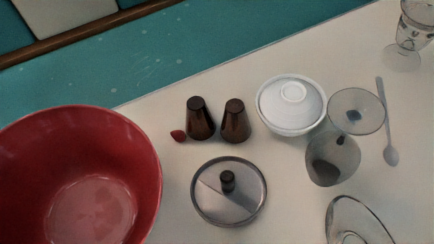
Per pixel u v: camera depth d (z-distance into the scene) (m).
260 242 0.666
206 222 0.686
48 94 1.136
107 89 1.133
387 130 0.734
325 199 0.693
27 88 1.149
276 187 0.708
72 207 0.705
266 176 0.718
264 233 0.672
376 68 0.812
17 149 0.652
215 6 1.255
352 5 1.227
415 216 0.671
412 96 0.777
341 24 0.869
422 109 0.763
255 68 0.828
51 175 0.709
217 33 1.205
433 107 0.764
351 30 0.860
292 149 0.740
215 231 0.678
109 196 0.711
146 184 0.673
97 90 1.133
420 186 0.695
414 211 0.675
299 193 0.700
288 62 0.830
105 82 1.144
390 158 0.718
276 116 0.686
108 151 0.702
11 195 0.661
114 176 0.722
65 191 0.719
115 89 1.131
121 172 0.716
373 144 0.735
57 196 0.714
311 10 1.226
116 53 1.190
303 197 0.697
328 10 1.223
